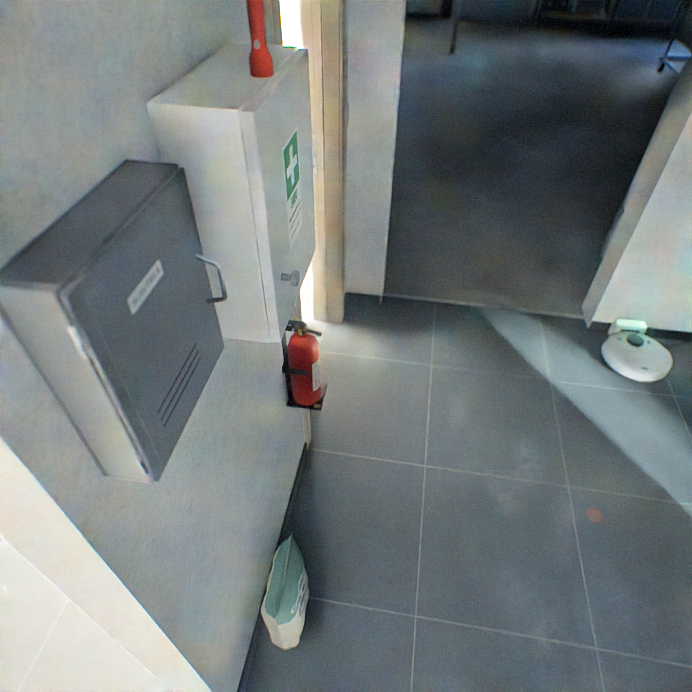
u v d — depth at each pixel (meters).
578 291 3.066
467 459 2.179
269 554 1.720
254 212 0.731
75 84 0.510
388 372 2.543
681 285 2.529
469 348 2.681
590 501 2.044
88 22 0.518
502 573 1.828
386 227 2.607
